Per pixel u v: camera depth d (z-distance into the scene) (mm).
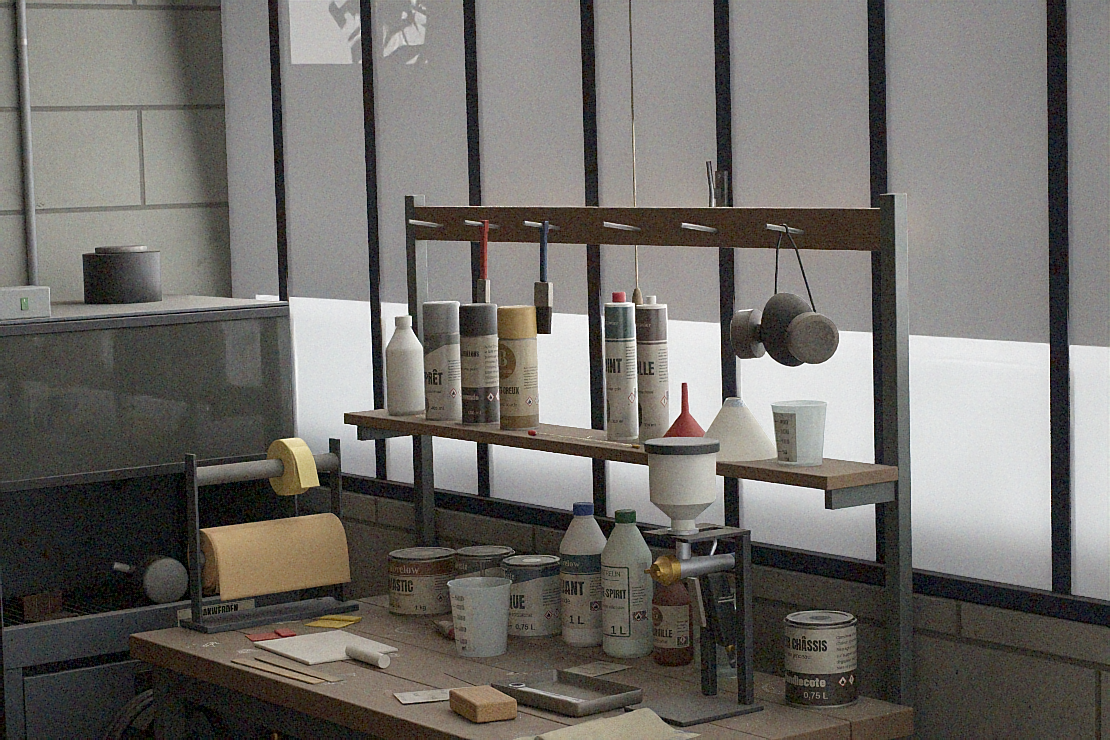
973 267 3408
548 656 3876
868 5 3522
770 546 3769
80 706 4361
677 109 3893
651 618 3858
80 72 4860
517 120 4240
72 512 4852
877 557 3595
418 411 4292
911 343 3516
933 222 3463
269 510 4685
